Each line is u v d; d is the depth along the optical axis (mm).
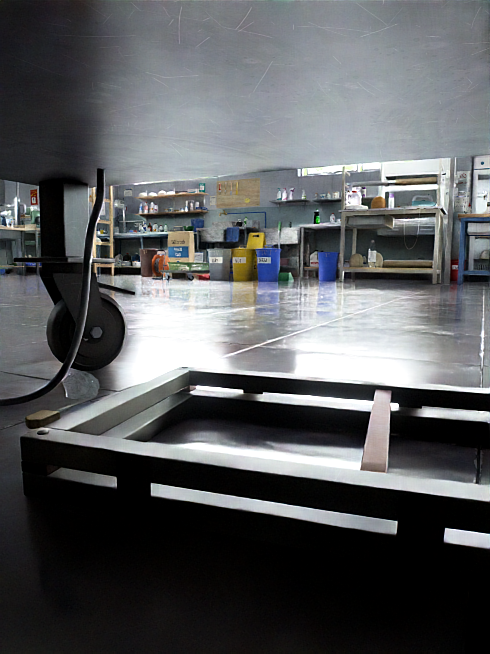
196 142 461
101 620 214
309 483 266
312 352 922
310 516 275
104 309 730
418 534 249
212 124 402
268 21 229
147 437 440
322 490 264
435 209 5204
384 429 361
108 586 238
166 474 293
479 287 4598
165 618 216
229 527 284
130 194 9964
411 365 805
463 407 460
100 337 768
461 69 279
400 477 268
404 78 296
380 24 230
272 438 454
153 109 363
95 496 312
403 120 382
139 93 329
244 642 203
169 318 1502
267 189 8593
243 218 8866
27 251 11535
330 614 220
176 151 498
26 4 212
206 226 9233
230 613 220
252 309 1851
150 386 468
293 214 8426
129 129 417
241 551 271
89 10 219
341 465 392
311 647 200
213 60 275
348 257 8073
